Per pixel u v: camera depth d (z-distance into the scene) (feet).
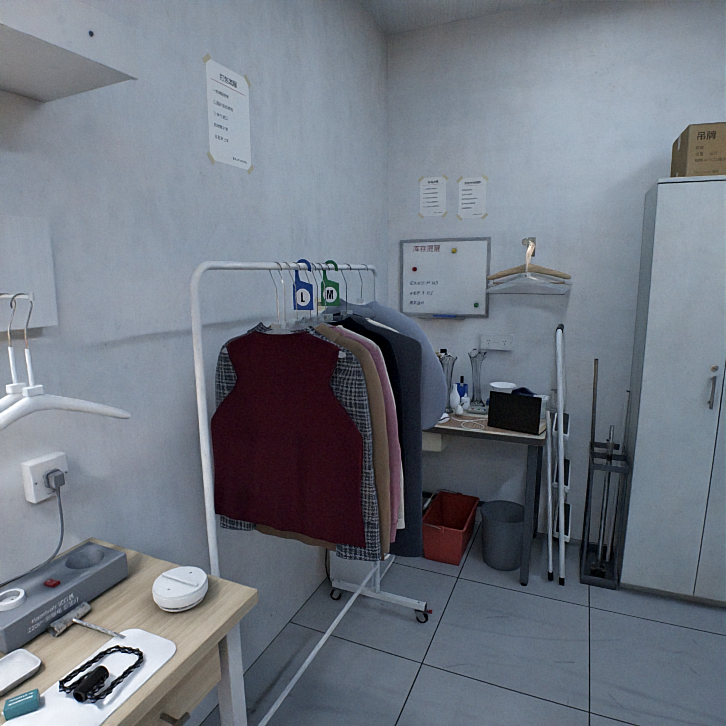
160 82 4.240
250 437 4.589
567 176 8.034
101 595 3.171
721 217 6.083
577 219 8.083
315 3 6.493
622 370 8.186
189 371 4.828
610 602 7.186
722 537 6.669
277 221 6.045
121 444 4.134
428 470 9.936
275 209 5.989
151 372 4.389
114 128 3.858
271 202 5.903
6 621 2.634
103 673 2.434
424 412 5.671
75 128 3.554
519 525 7.838
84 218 3.682
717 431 6.497
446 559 8.252
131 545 4.286
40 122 3.312
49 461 3.434
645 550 7.116
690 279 6.339
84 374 3.774
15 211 3.210
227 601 3.125
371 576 7.273
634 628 6.625
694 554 6.851
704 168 6.251
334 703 5.538
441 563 8.294
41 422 3.476
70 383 3.669
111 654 2.649
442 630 6.702
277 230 6.059
